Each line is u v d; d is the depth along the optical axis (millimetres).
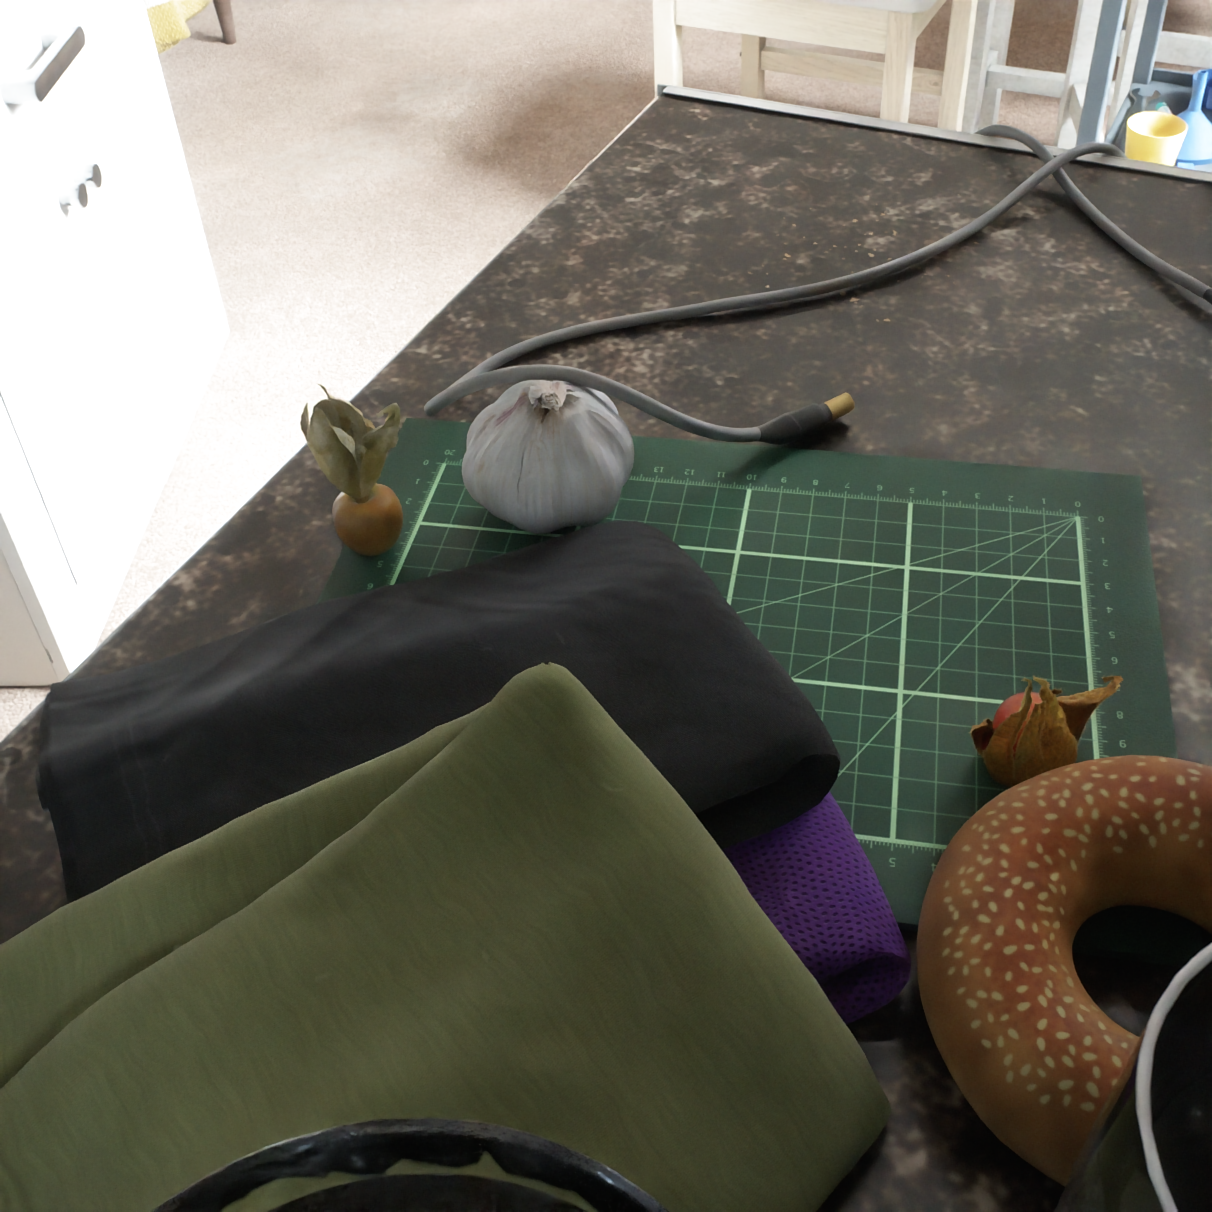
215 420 2073
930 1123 298
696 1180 276
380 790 327
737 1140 281
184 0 2817
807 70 2461
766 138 634
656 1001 290
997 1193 287
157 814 343
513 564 409
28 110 1570
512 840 310
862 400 486
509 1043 282
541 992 288
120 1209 276
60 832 345
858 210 583
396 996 295
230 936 305
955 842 316
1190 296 525
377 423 489
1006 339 509
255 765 346
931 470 452
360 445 419
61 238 1650
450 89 2876
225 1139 280
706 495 448
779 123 644
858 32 2008
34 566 1573
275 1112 283
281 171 2644
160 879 319
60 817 346
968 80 2401
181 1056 290
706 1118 282
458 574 410
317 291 2324
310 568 436
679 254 563
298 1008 296
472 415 490
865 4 1967
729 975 294
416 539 438
